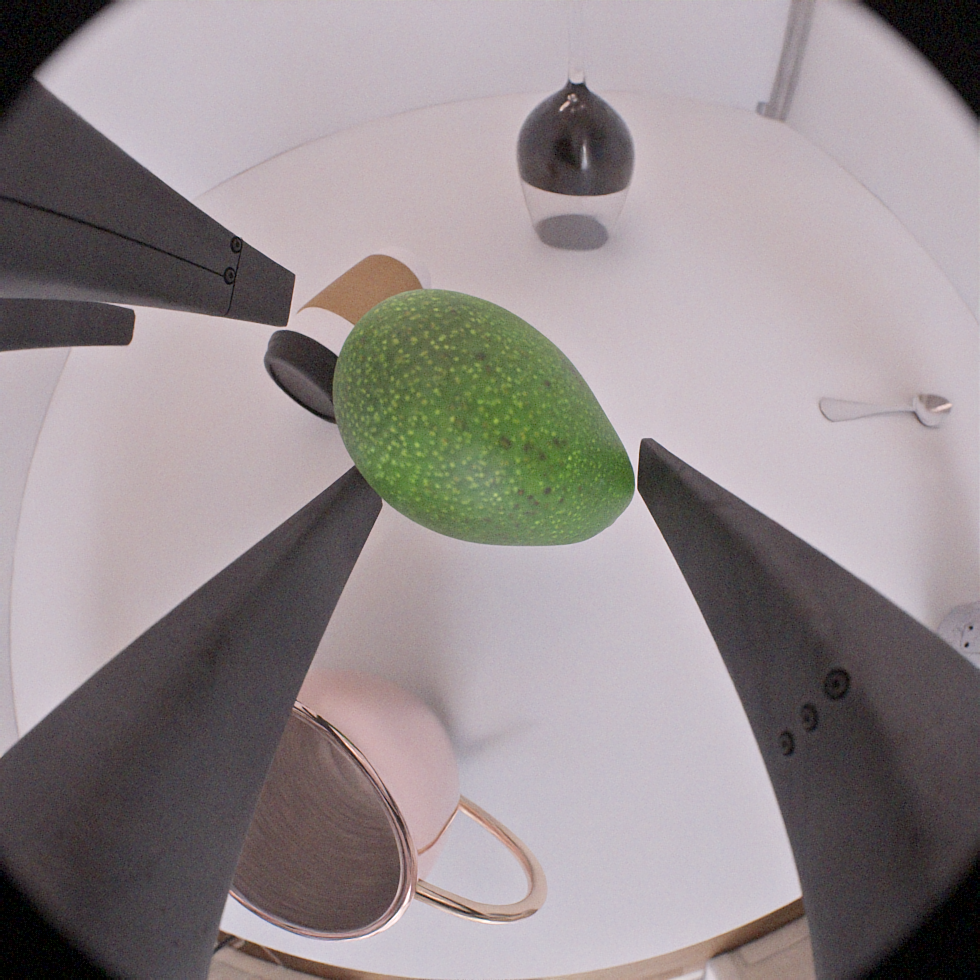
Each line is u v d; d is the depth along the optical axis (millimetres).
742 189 275
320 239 296
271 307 86
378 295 186
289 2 185
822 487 174
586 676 162
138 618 195
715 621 59
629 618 168
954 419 170
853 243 242
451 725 161
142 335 301
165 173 367
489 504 77
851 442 179
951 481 156
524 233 262
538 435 73
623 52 327
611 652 164
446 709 164
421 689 168
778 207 263
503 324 74
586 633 169
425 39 302
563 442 77
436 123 379
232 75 265
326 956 109
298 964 522
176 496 221
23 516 255
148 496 226
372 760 82
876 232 251
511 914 68
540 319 230
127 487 232
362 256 275
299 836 111
